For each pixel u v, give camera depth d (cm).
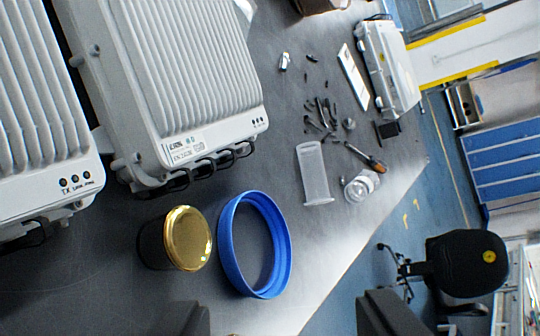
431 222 532.6
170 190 61.3
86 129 46.2
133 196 62.1
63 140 43.8
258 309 78.7
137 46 55.2
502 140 773.7
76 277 52.3
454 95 835.2
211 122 66.2
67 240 52.5
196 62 65.1
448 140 752.6
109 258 56.5
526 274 429.3
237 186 82.5
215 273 71.9
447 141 743.0
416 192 510.9
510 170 777.9
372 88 166.8
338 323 285.2
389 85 162.4
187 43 63.6
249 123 74.5
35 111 42.3
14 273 46.7
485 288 304.3
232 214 73.5
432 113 697.2
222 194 78.3
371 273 348.1
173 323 8.1
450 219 619.4
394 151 170.1
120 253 58.1
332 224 111.1
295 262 92.6
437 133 691.3
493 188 796.1
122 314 56.1
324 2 120.5
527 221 763.3
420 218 498.2
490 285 302.6
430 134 648.0
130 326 56.6
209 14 70.3
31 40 44.4
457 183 724.8
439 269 325.2
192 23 65.7
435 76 506.4
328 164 117.9
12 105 41.3
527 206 818.9
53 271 50.2
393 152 168.7
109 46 55.0
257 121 76.5
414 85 179.0
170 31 61.0
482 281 305.7
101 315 53.7
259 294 78.2
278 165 96.6
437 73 504.8
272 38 109.1
